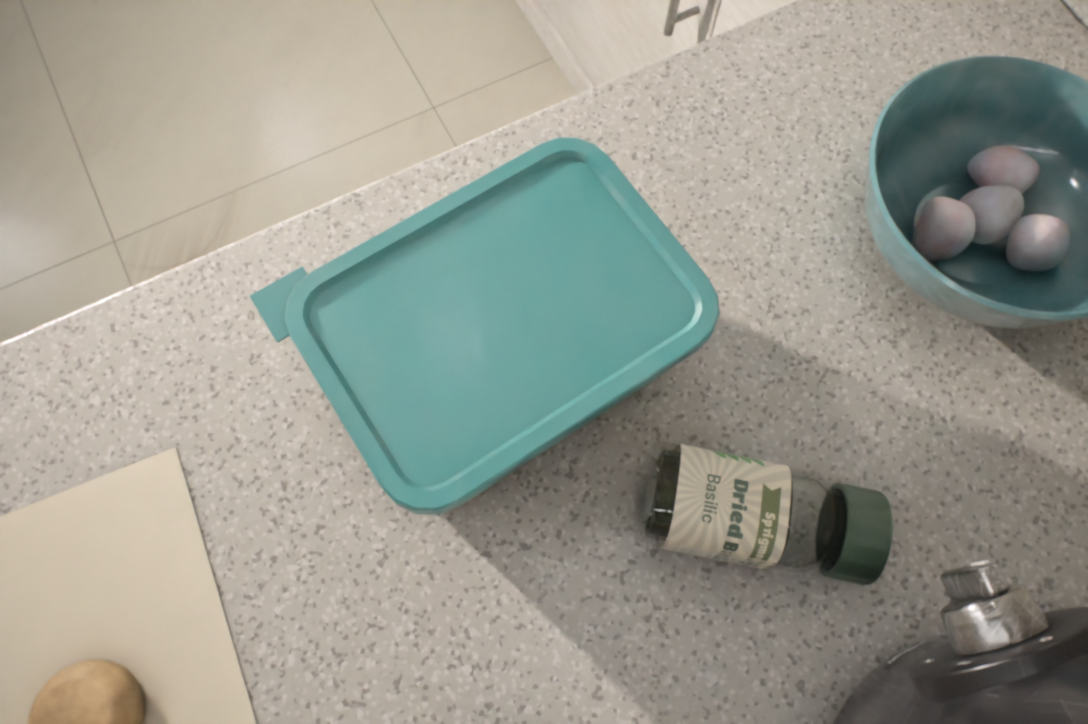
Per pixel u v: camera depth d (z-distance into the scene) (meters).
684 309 0.381
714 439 0.435
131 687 0.377
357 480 0.425
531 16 1.533
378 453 0.353
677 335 0.375
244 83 1.623
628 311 0.381
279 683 0.390
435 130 1.589
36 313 1.444
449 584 0.407
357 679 0.391
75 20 1.674
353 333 0.375
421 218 0.394
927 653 0.347
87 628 0.397
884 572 0.411
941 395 0.445
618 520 0.419
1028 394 0.445
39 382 0.442
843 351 0.453
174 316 0.456
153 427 0.434
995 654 0.301
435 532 0.416
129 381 0.443
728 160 0.496
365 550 0.412
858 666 0.395
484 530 0.416
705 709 0.388
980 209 0.447
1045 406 0.443
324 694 0.388
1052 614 0.332
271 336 0.453
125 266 1.478
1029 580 0.410
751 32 0.531
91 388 0.441
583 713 0.387
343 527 0.416
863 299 0.464
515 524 0.418
